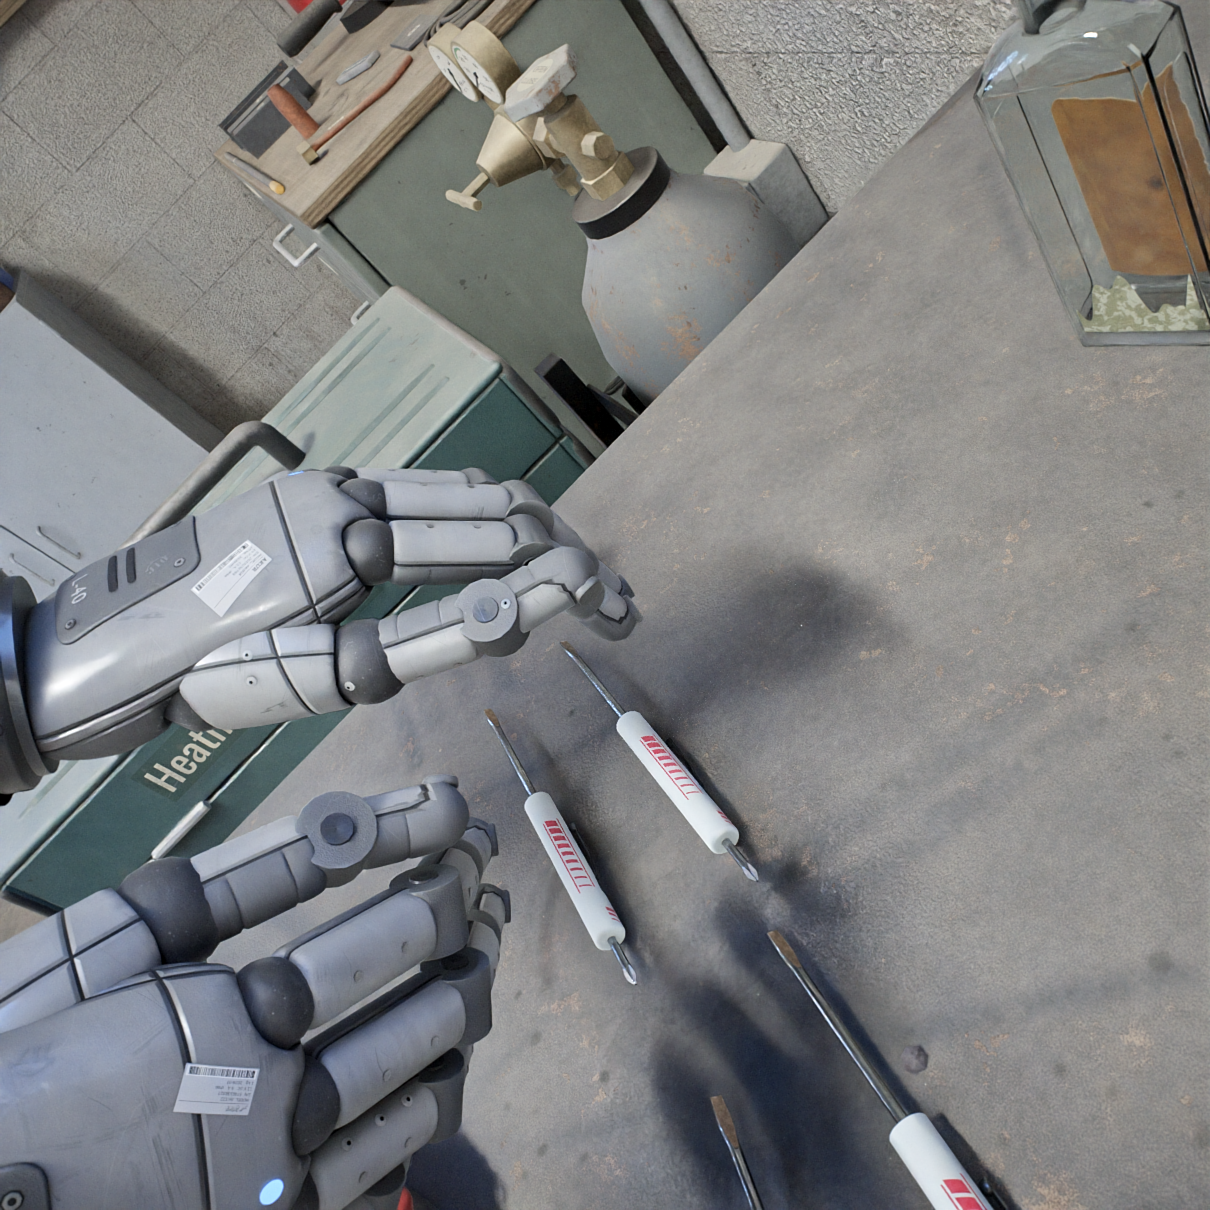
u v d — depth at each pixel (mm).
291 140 1265
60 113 2519
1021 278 425
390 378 748
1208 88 424
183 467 2593
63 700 254
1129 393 358
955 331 431
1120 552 325
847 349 467
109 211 2650
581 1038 340
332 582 259
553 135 739
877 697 348
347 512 268
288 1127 188
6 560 2508
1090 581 325
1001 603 340
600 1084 326
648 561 465
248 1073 182
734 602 416
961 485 380
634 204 749
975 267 447
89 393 2429
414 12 1269
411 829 221
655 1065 318
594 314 810
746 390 496
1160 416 345
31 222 2590
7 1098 165
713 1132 295
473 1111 349
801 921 317
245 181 1486
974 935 283
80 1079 169
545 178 1097
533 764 432
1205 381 343
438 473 310
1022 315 412
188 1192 176
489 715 456
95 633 257
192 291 2812
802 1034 296
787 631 390
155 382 2792
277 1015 188
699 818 347
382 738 510
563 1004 352
